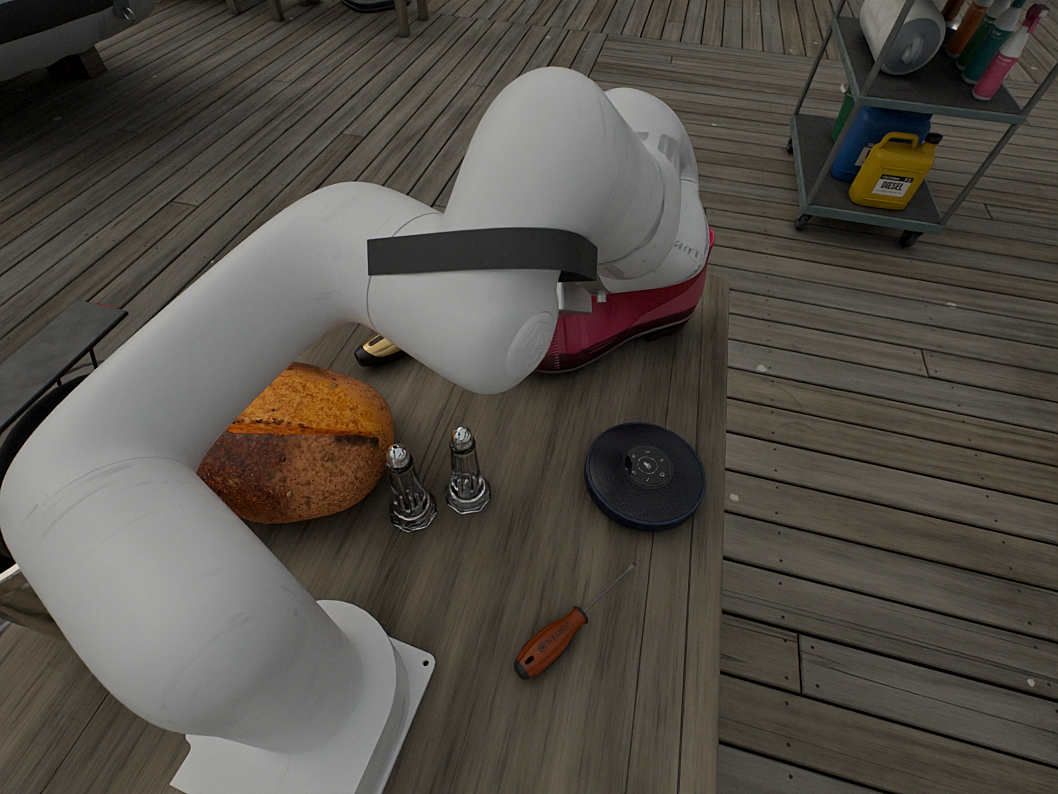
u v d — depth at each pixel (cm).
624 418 61.9
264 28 379.9
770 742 115.6
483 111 304.3
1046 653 128.1
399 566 50.4
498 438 59.8
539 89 23.4
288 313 30.0
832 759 113.9
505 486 56.0
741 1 441.8
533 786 40.1
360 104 306.8
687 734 42.4
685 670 45.3
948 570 140.6
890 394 178.2
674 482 52.9
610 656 45.9
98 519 22.4
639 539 52.6
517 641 46.5
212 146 273.0
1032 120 311.7
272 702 24.9
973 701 121.4
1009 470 160.3
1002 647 128.8
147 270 210.2
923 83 193.3
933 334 196.8
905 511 152.7
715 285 77.3
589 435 60.3
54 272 208.5
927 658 126.9
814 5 440.1
